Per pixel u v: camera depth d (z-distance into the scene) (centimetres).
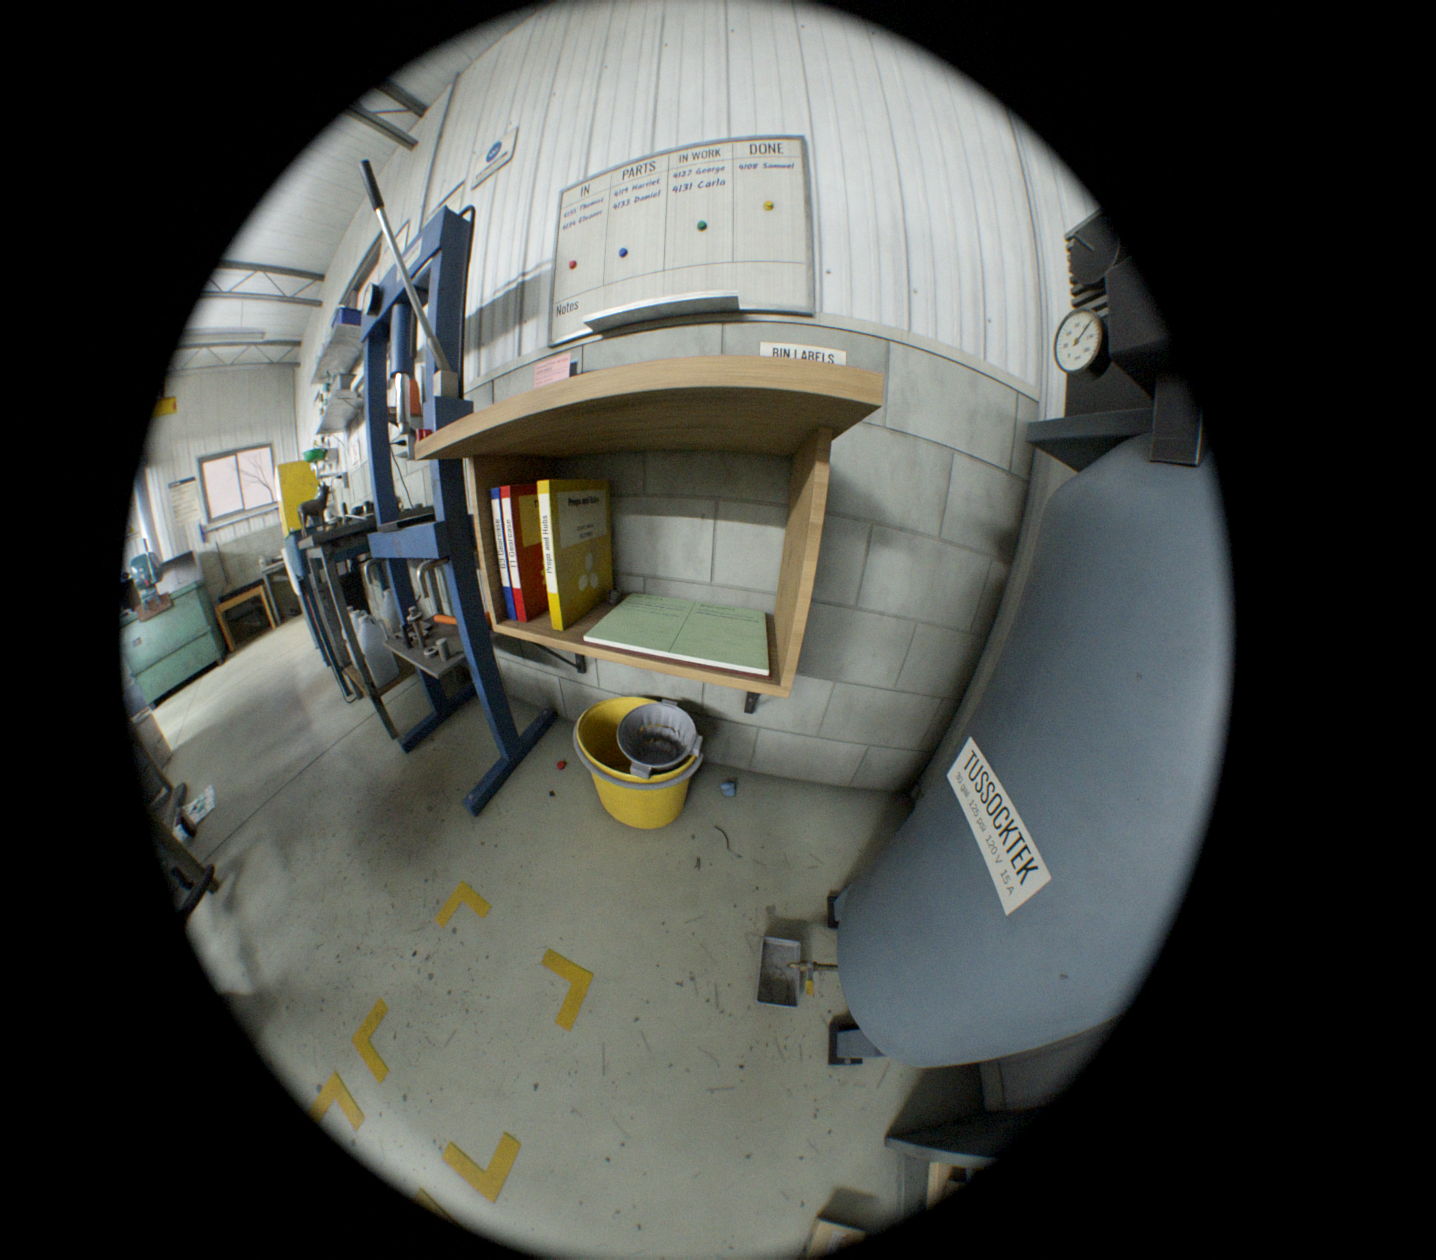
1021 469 36.1
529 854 64.4
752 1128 15.8
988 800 16.0
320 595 76.3
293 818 39.6
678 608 69.0
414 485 96.5
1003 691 18.1
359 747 77.4
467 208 25.3
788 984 39.6
